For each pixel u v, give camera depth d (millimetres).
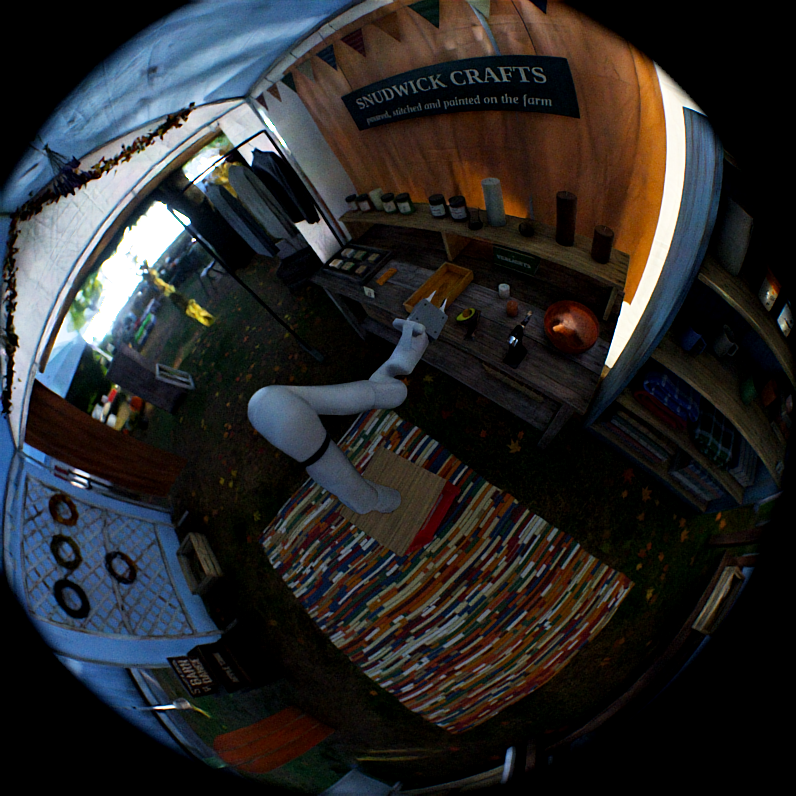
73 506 947
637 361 597
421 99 634
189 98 643
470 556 1167
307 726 600
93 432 1389
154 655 598
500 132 626
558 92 296
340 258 1551
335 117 968
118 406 5283
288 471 1874
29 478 587
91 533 1000
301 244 2783
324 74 668
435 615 1055
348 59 544
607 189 504
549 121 443
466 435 1506
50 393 939
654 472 820
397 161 1113
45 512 632
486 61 329
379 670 935
